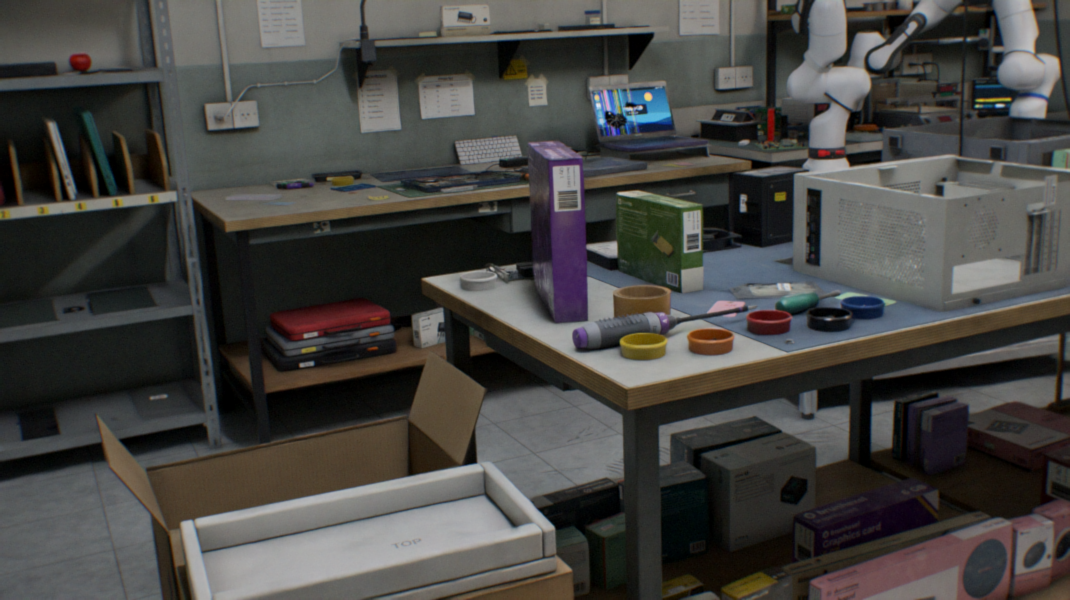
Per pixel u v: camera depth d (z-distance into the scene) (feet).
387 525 5.346
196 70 11.862
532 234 6.602
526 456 10.819
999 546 6.646
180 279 12.167
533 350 5.695
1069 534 6.985
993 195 5.793
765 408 11.834
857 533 6.648
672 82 14.543
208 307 12.434
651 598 5.277
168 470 6.465
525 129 13.734
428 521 5.369
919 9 12.664
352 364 11.365
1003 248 5.908
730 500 7.445
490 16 13.226
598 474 10.317
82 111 10.460
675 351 5.345
